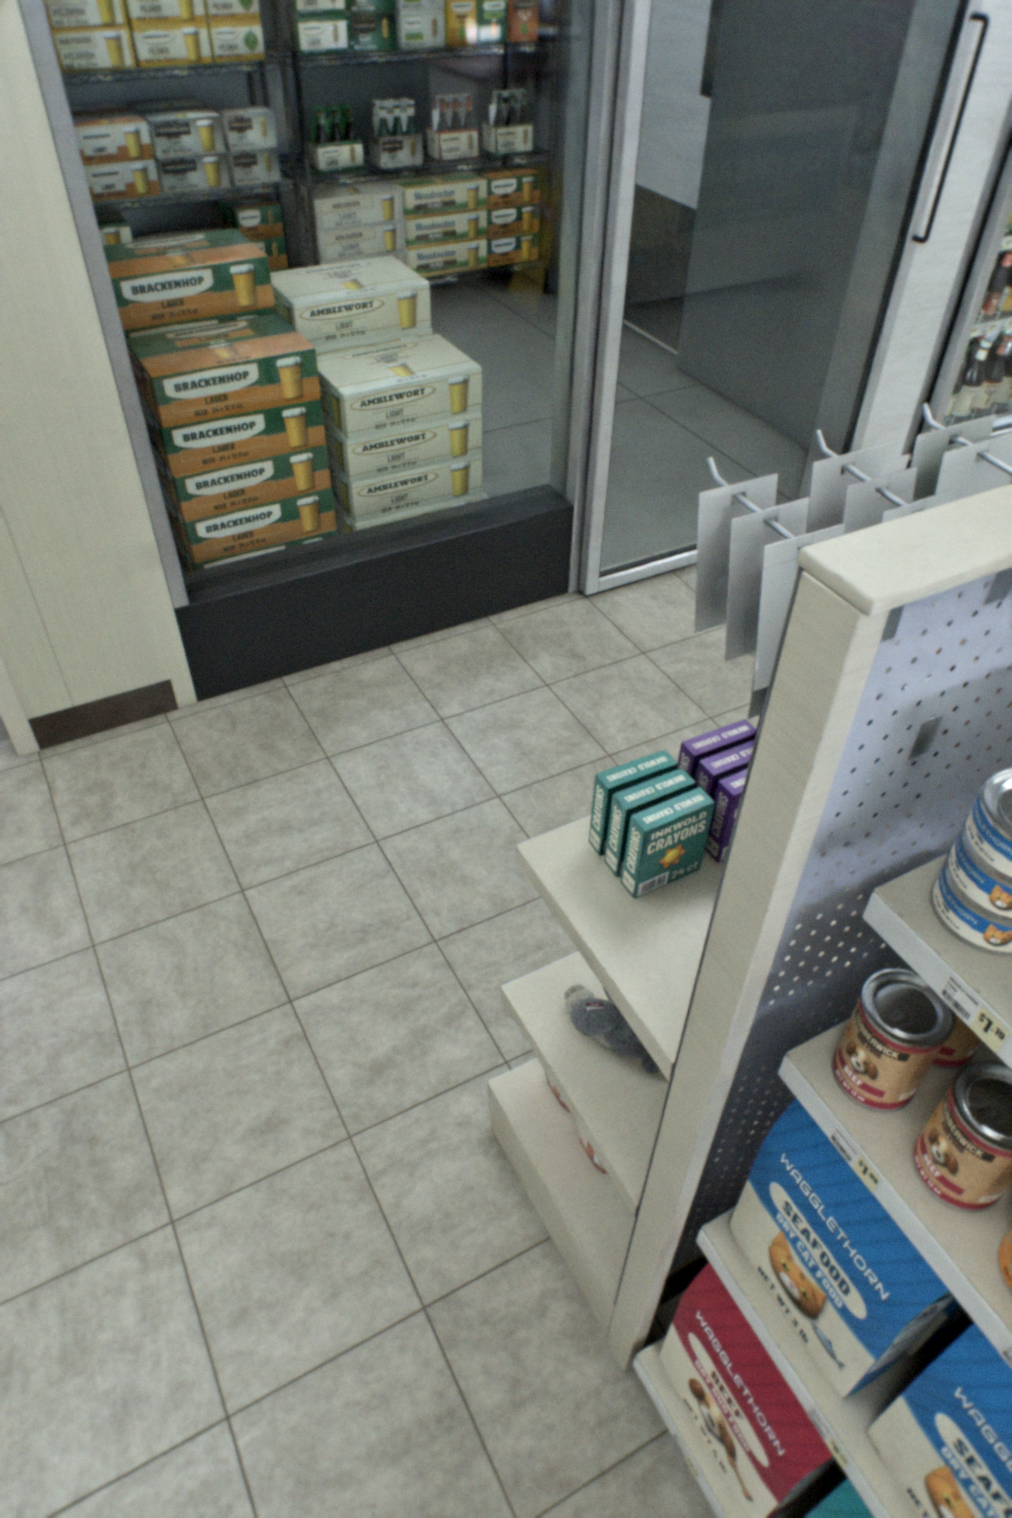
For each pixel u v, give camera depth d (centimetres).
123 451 215.6
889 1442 96.1
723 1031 87.5
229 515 262.2
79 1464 142.4
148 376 234.9
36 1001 197.8
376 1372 151.5
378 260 296.0
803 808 67.5
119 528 225.7
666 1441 145.7
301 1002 198.7
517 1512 139.3
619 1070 136.4
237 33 376.4
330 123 418.5
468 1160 175.8
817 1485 130.6
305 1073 187.5
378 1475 142.1
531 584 296.6
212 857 226.0
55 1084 184.9
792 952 96.7
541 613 298.1
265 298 264.2
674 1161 107.1
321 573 258.9
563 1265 163.3
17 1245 164.1
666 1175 110.5
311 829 232.8
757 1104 120.6
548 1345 154.6
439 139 436.8
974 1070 79.2
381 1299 159.0
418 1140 178.3
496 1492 140.9
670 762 115.1
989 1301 76.7
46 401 202.1
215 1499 139.7
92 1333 154.7
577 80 224.1
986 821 68.6
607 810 114.2
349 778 245.4
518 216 472.3
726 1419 122.8
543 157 474.5
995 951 73.3
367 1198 170.6
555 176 470.7
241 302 261.8
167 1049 190.6
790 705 64.7
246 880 221.3
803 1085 90.4
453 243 465.3
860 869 92.3
